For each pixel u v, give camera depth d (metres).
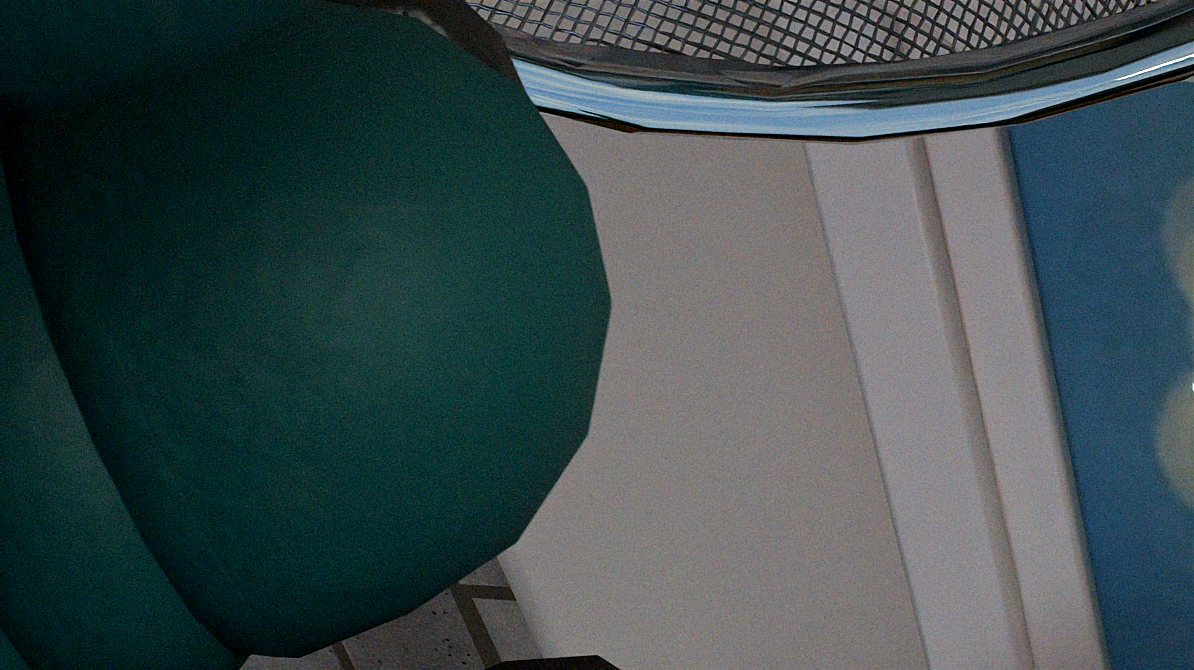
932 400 0.450
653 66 0.330
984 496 0.458
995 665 0.480
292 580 0.065
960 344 0.443
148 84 0.055
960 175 0.425
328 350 0.062
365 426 0.063
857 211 0.433
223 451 0.063
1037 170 0.424
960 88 0.311
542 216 0.066
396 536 0.065
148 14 0.052
